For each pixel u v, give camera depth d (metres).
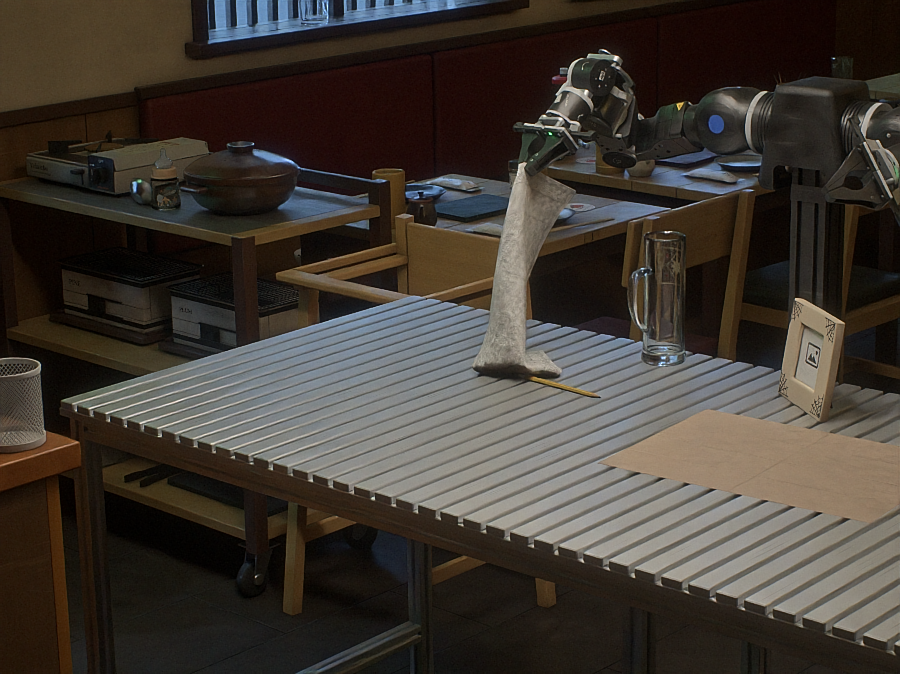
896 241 5.679
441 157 5.892
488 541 2.542
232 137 5.299
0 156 4.848
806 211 3.166
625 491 2.642
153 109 5.095
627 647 3.364
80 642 4.221
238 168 4.313
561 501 2.611
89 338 4.738
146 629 4.278
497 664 4.082
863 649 2.206
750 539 2.473
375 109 5.662
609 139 3.316
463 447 2.822
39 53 4.879
